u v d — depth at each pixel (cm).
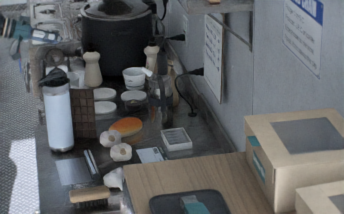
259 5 183.1
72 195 200.4
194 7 184.8
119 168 210.6
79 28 334.4
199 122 249.3
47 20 344.5
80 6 366.3
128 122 240.5
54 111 224.9
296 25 157.4
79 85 286.5
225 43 221.3
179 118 252.5
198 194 109.0
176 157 227.3
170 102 241.7
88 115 237.2
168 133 238.5
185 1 186.1
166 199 108.0
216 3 187.6
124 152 223.3
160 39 323.0
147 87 282.9
